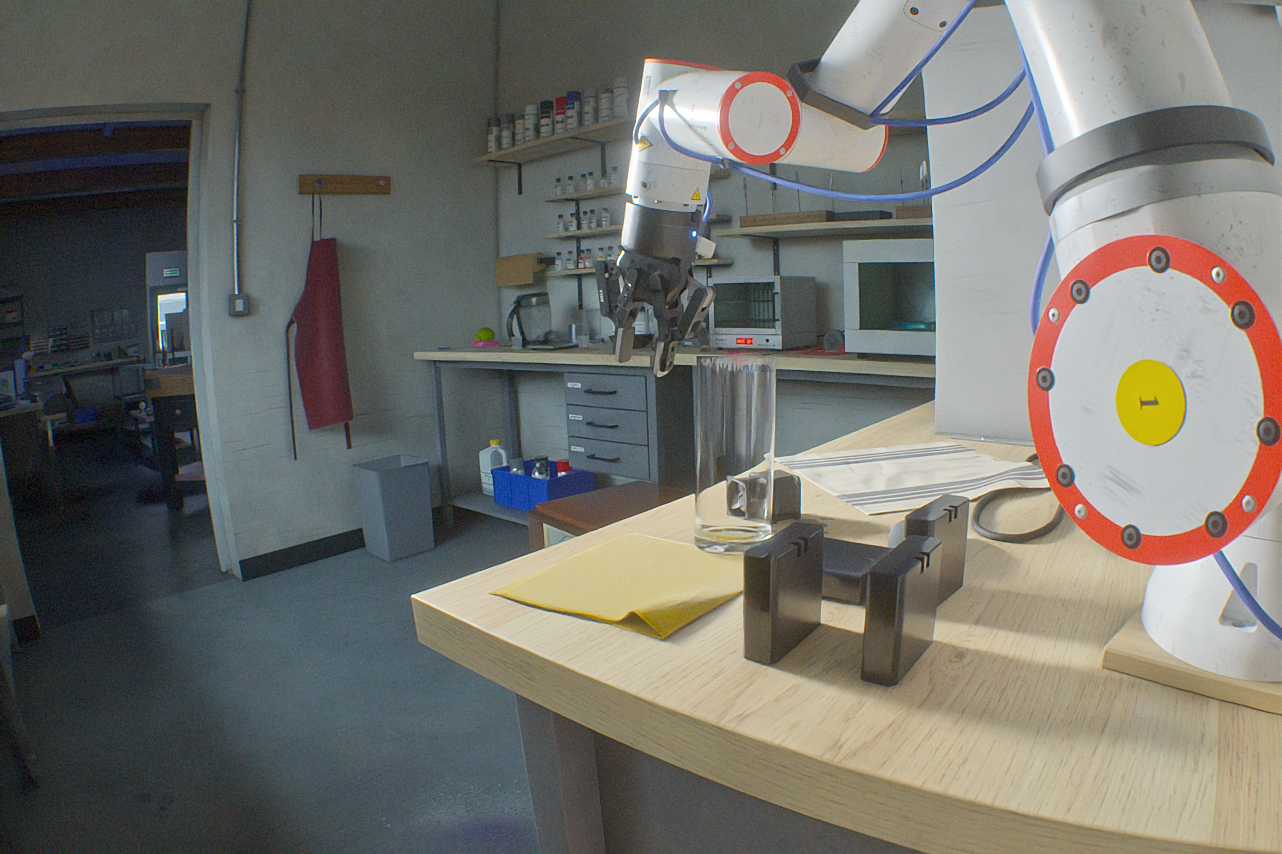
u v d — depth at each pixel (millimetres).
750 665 402
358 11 2972
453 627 478
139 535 3440
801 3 2564
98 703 1706
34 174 4927
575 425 2925
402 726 1848
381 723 1855
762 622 398
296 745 1695
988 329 955
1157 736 274
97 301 7507
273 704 1892
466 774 1646
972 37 878
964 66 897
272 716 1825
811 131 599
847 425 2783
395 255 3382
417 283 3503
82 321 7357
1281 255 189
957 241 961
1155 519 219
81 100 1998
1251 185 190
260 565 2933
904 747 308
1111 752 272
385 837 1373
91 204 6558
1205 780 232
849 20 544
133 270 7893
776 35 2663
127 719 1659
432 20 3318
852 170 666
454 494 3800
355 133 3102
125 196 6925
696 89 585
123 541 3317
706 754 351
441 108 3464
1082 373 244
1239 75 645
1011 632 410
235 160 2632
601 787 536
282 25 2675
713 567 553
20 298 6263
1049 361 258
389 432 3458
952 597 472
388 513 3152
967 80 899
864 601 477
